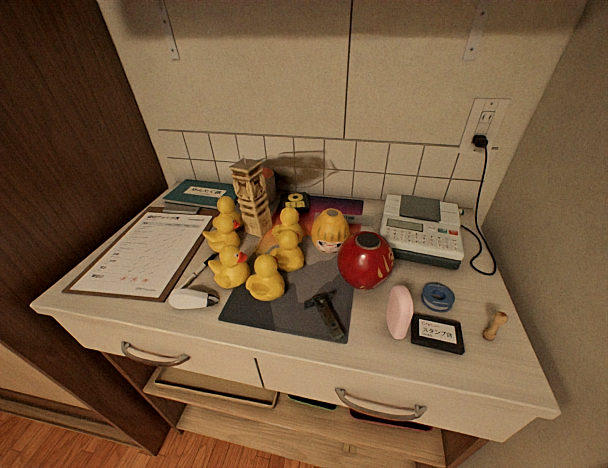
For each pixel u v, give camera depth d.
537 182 0.551
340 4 0.549
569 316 0.433
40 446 1.075
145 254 0.627
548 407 0.380
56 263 0.610
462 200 0.737
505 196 0.666
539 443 0.468
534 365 0.423
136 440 0.922
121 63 0.712
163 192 0.912
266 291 0.504
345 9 0.552
